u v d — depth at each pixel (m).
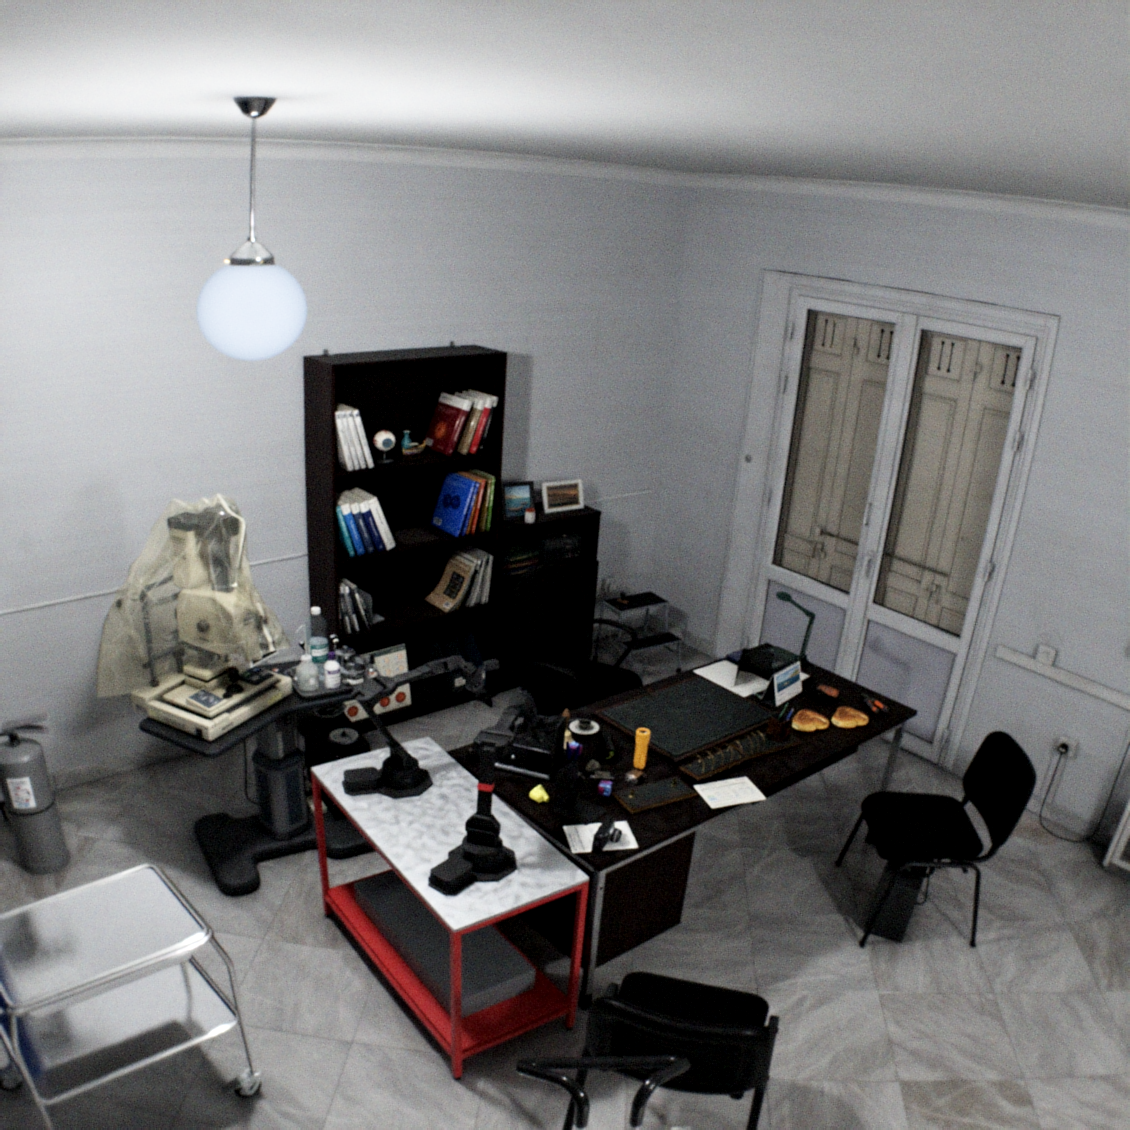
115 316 3.752
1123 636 4.127
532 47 1.440
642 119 2.513
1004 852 4.298
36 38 1.228
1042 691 4.492
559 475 5.623
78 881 3.676
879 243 4.650
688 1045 2.312
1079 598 4.261
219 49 1.456
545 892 2.854
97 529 4.018
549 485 5.391
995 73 1.242
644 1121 2.839
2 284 3.406
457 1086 2.931
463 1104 2.861
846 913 3.875
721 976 3.503
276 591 4.707
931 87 1.457
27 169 3.299
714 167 4.603
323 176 4.103
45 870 3.679
